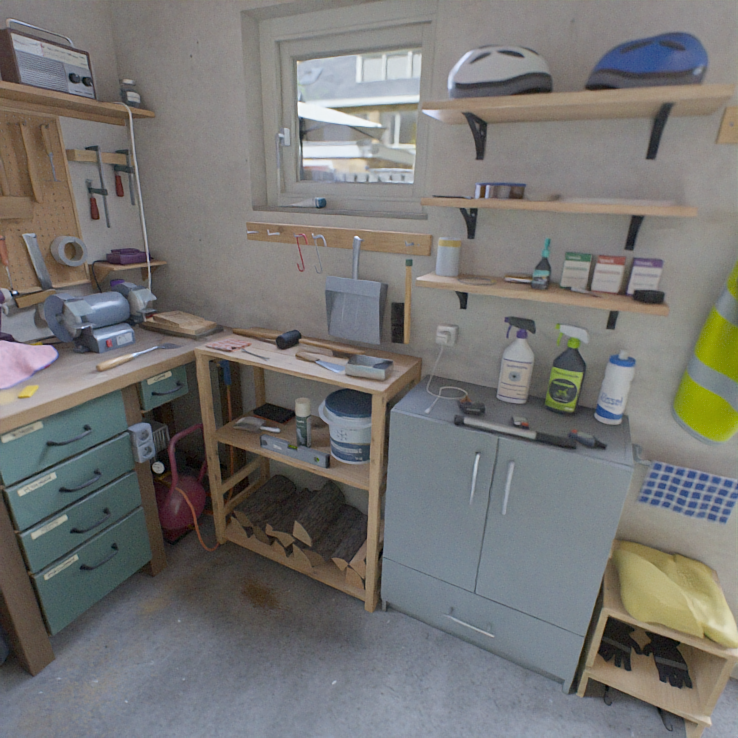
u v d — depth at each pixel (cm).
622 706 139.5
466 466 130.3
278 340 166.4
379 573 169.2
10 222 159.6
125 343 170.7
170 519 184.5
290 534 179.5
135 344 173.3
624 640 143.7
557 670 138.6
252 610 167.2
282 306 185.2
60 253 171.5
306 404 162.6
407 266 148.7
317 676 145.1
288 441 164.8
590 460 113.5
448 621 152.7
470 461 129.2
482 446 125.9
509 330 138.4
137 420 158.6
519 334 136.8
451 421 130.3
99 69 178.8
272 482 207.3
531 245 135.3
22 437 123.4
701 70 95.3
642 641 145.2
